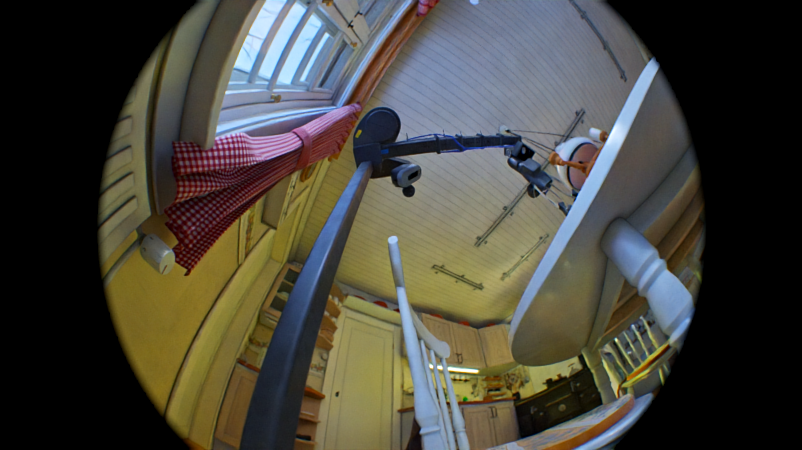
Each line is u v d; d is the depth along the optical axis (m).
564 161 0.718
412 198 2.083
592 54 1.050
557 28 0.999
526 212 2.160
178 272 0.343
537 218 2.203
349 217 0.391
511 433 1.415
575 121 1.520
